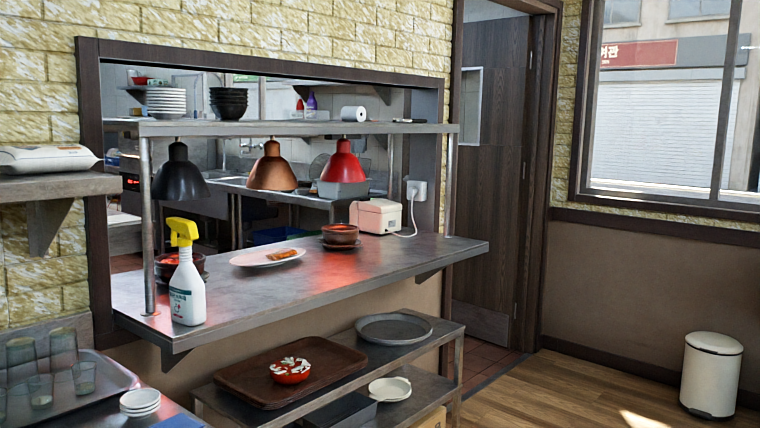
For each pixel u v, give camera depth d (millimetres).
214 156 5648
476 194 3597
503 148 3431
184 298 1311
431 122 2432
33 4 1237
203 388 1639
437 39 2391
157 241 5290
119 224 2908
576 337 3453
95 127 1346
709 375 2739
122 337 1459
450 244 2243
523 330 3501
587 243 3349
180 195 1524
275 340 1886
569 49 3300
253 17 1674
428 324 2113
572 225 3397
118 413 1096
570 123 3342
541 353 3512
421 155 2484
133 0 1401
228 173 5392
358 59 2033
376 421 1935
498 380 3137
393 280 1846
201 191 1564
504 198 3460
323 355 1835
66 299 1363
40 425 1048
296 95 4852
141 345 1523
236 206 4573
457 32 2447
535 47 3275
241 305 1476
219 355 1721
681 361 3081
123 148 5499
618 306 3270
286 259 1858
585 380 3161
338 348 1860
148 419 1077
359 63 2040
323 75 1882
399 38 2191
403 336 2036
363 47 2043
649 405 2898
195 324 1323
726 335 2928
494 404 2872
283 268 1839
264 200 4752
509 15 3518
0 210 1241
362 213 2414
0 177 1053
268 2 1711
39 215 1272
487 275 3599
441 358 2675
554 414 2788
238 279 1706
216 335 1343
